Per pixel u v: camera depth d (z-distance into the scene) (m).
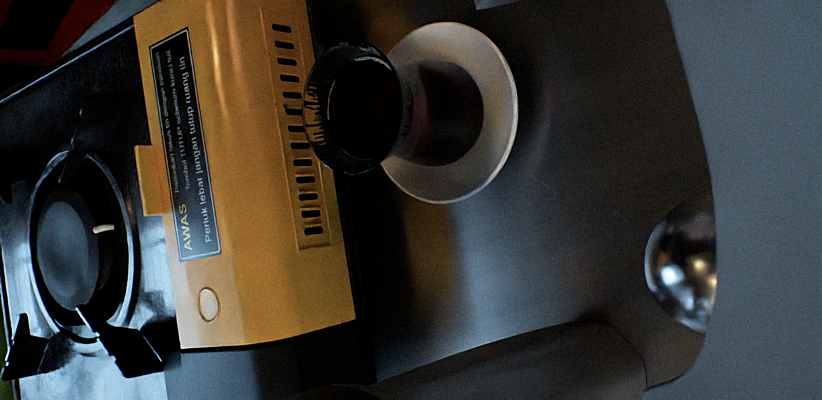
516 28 0.389
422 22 0.427
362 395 0.221
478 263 0.413
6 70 1.489
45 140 0.544
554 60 0.377
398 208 0.446
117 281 0.563
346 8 0.463
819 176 0.050
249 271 0.390
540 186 0.386
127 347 0.462
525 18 0.386
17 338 0.534
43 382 0.568
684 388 0.081
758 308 0.061
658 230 0.291
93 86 0.498
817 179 0.051
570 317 0.379
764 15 0.051
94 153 0.497
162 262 0.459
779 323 0.059
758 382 0.064
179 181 0.418
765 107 0.054
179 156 0.417
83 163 0.508
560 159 0.378
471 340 0.418
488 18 0.399
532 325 0.393
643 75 0.349
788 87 0.051
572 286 0.378
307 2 0.444
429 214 0.432
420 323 0.441
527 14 0.385
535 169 0.387
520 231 0.395
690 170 0.338
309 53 0.436
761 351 0.062
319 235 0.418
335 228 0.429
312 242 0.413
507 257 0.401
